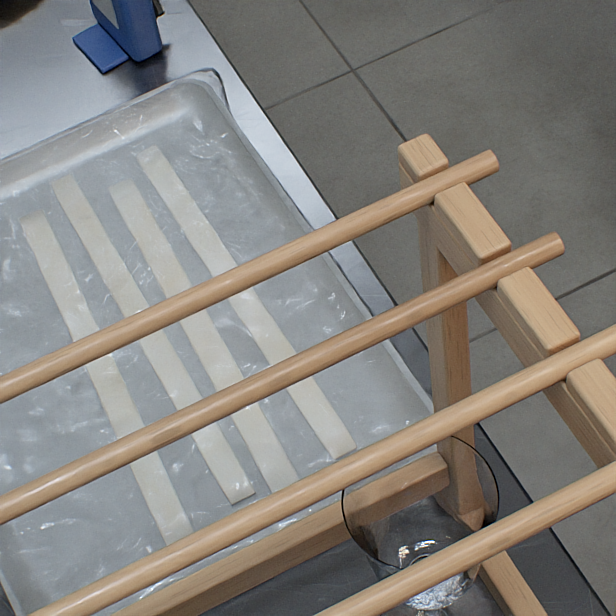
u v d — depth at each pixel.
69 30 1.415
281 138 1.318
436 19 2.613
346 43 2.604
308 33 2.625
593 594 1.061
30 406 1.188
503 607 1.052
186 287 1.233
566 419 0.779
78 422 1.176
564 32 2.566
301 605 1.079
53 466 1.156
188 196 1.284
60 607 0.711
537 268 2.309
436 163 0.834
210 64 1.374
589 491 0.717
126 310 1.226
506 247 0.800
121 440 0.758
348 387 1.168
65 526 1.127
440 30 2.600
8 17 1.432
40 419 1.181
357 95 2.537
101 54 1.387
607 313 2.253
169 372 1.190
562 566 1.075
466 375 0.956
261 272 0.808
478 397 0.750
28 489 0.748
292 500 0.731
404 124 2.491
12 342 1.223
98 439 1.165
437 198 0.821
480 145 2.451
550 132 2.451
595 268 2.299
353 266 1.235
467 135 2.465
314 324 1.203
